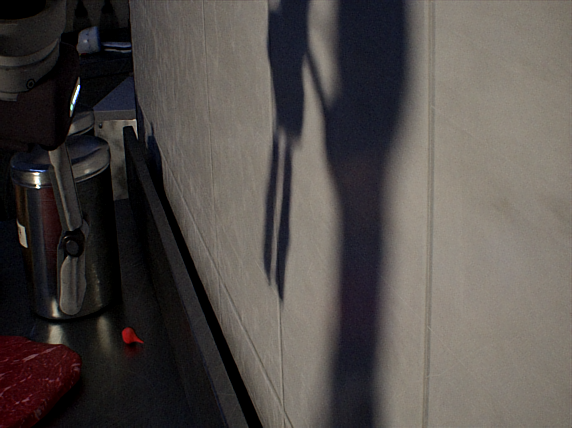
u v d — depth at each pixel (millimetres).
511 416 222
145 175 1061
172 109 859
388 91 285
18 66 310
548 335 200
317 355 412
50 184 900
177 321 790
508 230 214
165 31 853
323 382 406
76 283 387
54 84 319
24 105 320
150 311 964
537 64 192
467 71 227
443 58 241
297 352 451
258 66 467
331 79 344
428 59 251
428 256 267
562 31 179
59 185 354
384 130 293
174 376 834
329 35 340
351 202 337
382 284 312
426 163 261
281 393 501
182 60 753
